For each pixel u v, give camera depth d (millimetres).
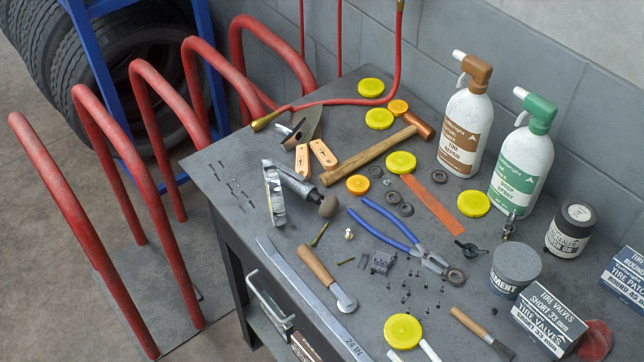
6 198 2438
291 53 1655
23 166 2557
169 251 1652
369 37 1528
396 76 1399
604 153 1097
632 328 1036
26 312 2085
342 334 1031
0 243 2287
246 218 1215
